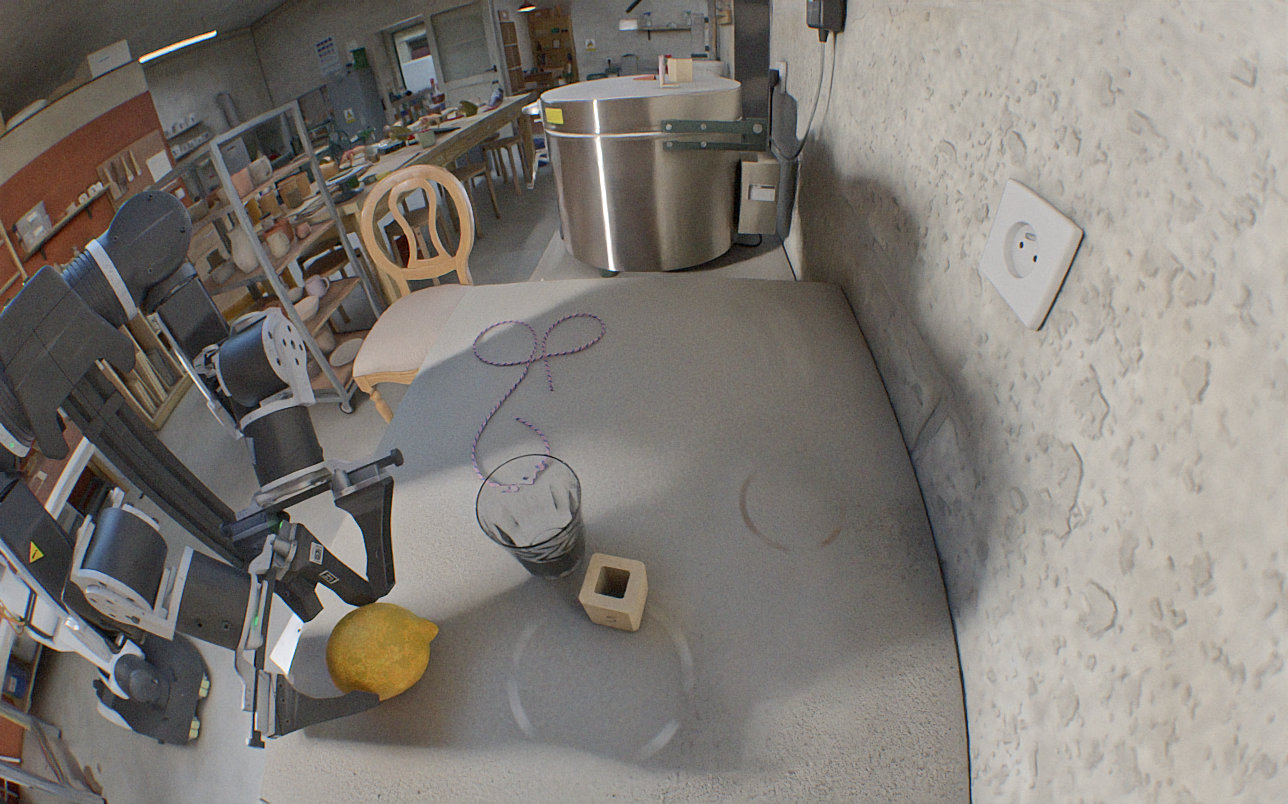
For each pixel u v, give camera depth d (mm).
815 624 317
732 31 1489
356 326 2258
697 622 329
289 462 249
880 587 328
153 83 2061
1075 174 149
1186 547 90
